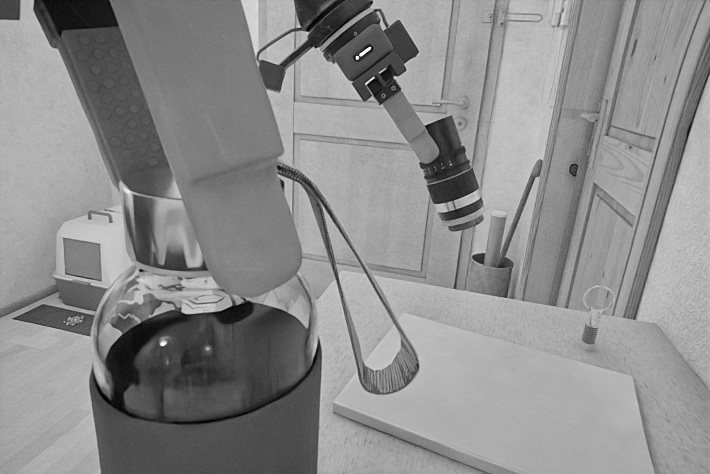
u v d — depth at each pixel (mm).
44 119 2057
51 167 2124
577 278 1381
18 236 2017
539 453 320
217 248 92
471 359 427
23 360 1719
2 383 1598
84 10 130
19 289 2058
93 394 115
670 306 524
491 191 1968
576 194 1485
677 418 382
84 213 2347
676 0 945
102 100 131
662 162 562
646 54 1056
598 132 1344
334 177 2108
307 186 124
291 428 122
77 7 129
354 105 1995
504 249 1814
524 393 384
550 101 1608
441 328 477
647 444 350
